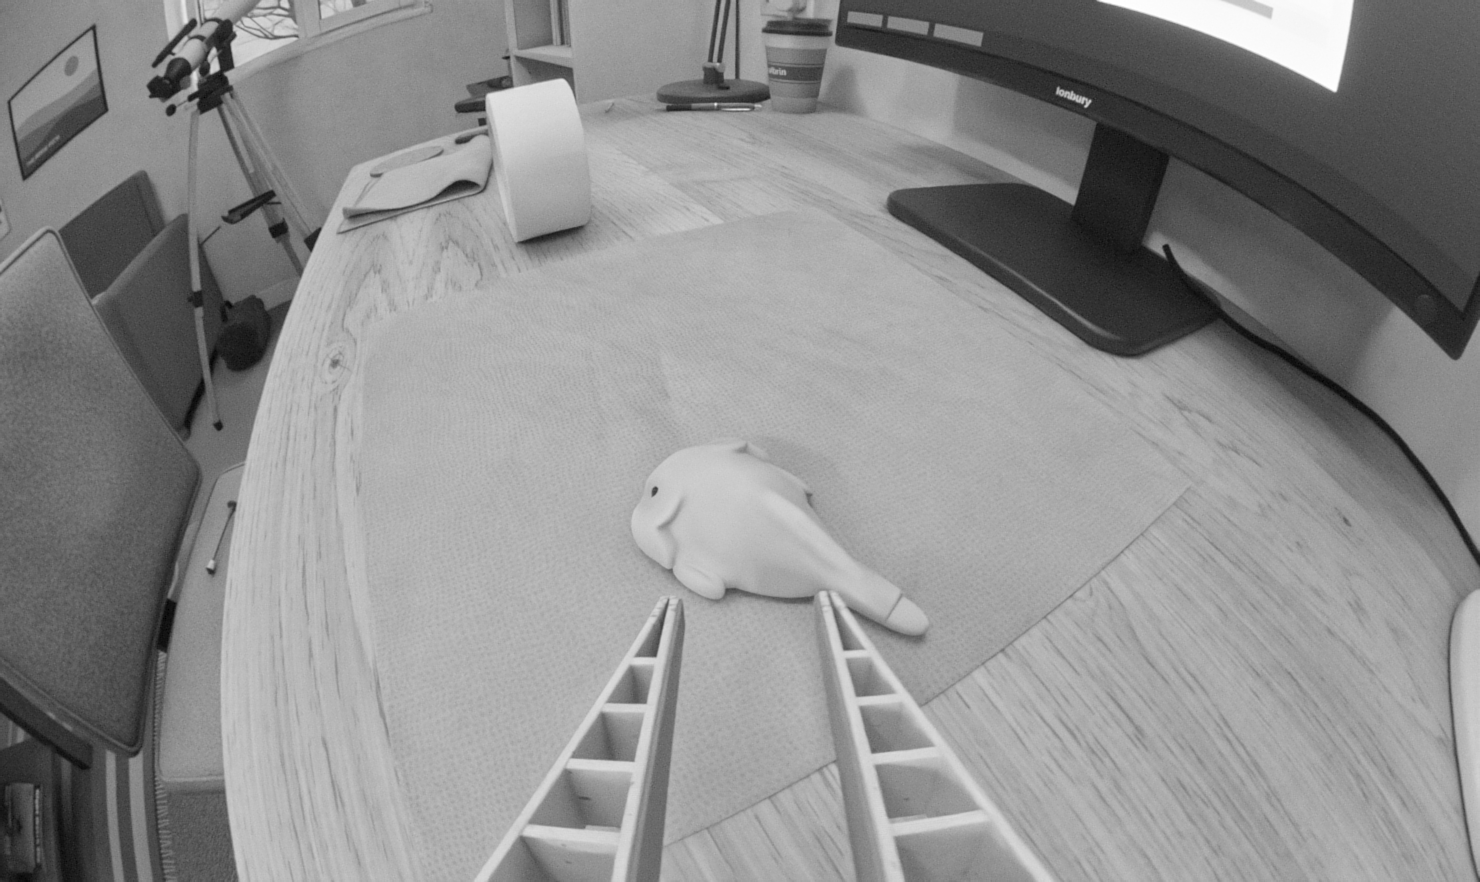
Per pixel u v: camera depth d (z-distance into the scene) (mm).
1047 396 238
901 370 247
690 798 125
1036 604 164
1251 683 136
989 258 317
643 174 445
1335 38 104
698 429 218
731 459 172
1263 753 118
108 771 515
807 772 131
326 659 143
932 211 365
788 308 282
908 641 157
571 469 203
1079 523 187
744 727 139
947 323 278
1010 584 170
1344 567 165
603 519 187
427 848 108
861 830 69
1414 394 213
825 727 139
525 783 125
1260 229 304
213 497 525
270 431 217
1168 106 212
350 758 122
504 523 184
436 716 135
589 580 170
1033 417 228
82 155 811
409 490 193
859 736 82
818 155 493
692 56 816
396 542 176
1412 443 222
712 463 171
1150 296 301
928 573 174
